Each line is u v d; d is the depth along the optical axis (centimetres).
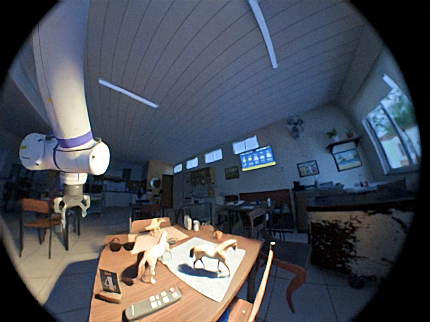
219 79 128.8
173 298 14.5
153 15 41.5
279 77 111.1
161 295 14.8
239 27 57.7
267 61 91.5
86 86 87.6
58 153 11.1
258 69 106.0
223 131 280.2
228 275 24.4
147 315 8.5
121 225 197.6
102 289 10.2
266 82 125.0
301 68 85.7
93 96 109.7
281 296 34.9
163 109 184.0
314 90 112.7
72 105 9.2
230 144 326.8
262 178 232.6
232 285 19.9
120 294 11.2
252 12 40.6
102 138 244.5
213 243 50.2
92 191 402.4
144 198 413.3
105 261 22.5
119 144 301.1
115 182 452.8
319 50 51.6
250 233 76.2
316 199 89.1
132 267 24.7
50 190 113.3
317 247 47.4
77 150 13.3
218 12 45.0
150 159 488.8
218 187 328.5
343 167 102.3
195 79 127.9
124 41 57.1
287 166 192.8
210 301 14.8
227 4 37.0
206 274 25.8
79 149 13.6
